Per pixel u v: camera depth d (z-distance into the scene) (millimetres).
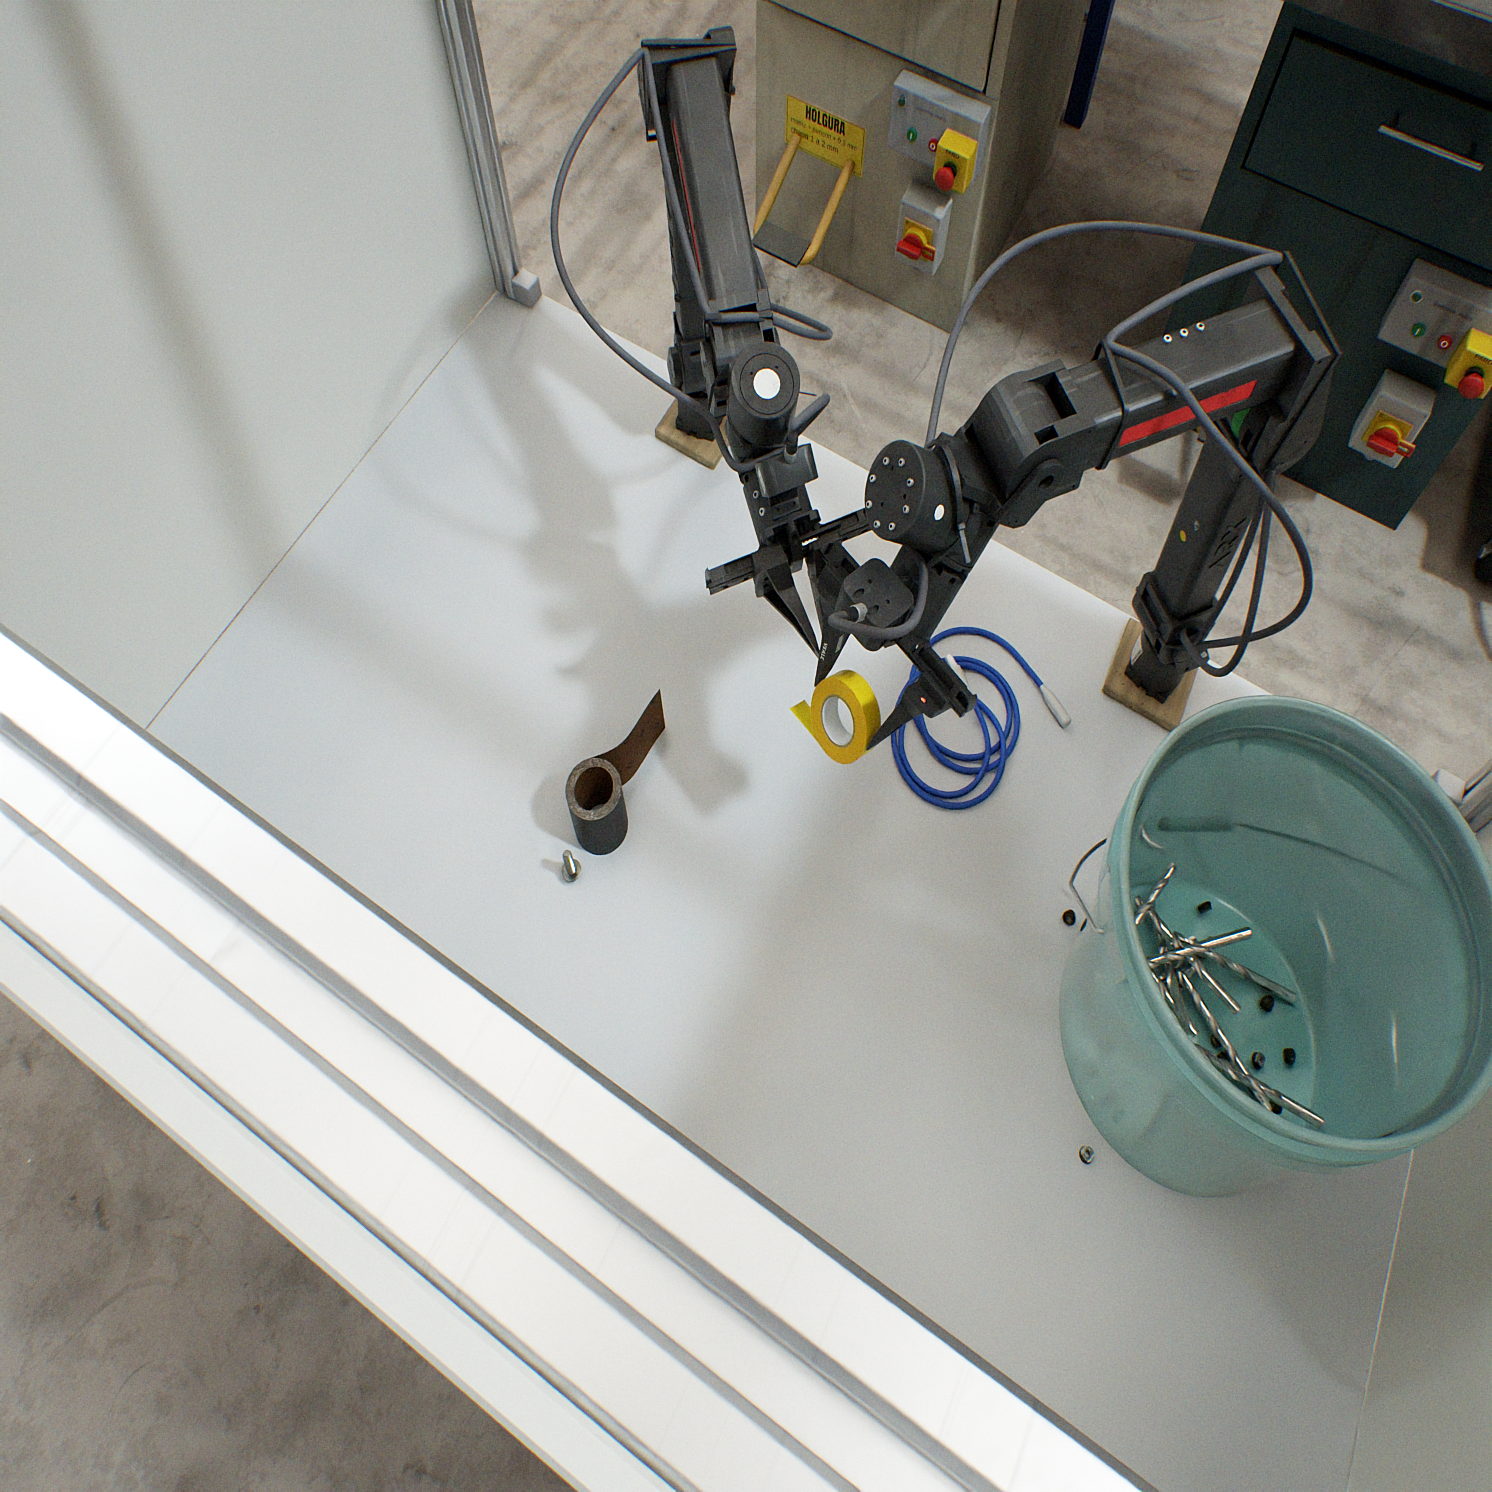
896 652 1246
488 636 1248
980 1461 129
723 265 991
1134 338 2501
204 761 1177
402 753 1184
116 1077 147
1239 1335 955
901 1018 1069
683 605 1269
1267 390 835
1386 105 1760
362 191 1192
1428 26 1549
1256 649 2150
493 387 1407
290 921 156
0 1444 1560
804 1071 1047
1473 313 1860
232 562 1219
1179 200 2704
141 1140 1734
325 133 1116
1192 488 988
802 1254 138
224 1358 1607
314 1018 157
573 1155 143
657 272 2569
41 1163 1718
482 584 1278
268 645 1239
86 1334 1619
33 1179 1708
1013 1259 979
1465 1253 872
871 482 813
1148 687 1201
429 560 1291
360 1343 1617
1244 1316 961
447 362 1424
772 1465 129
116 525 1061
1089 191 2713
